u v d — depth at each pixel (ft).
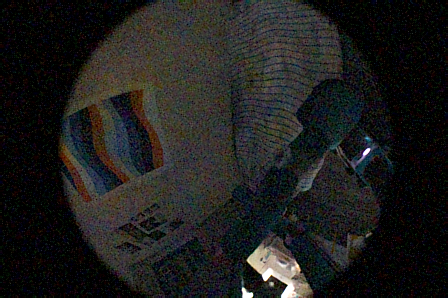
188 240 1.508
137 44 0.381
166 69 0.693
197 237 1.583
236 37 0.694
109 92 0.404
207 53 0.888
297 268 1.996
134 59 0.441
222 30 0.826
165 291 0.491
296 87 0.619
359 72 0.739
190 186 1.408
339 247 1.959
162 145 0.930
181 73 0.814
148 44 0.448
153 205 1.012
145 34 0.369
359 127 1.119
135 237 0.823
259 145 1.186
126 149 0.672
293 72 0.571
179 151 1.126
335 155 2.150
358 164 1.011
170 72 0.734
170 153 1.048
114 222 0.602
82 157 0.329
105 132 0.481
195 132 1.206
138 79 0.556
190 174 1.346
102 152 0.489
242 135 1.329
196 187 1.503
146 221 0.954
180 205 1.362
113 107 0.479
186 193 1.388
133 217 0.804
